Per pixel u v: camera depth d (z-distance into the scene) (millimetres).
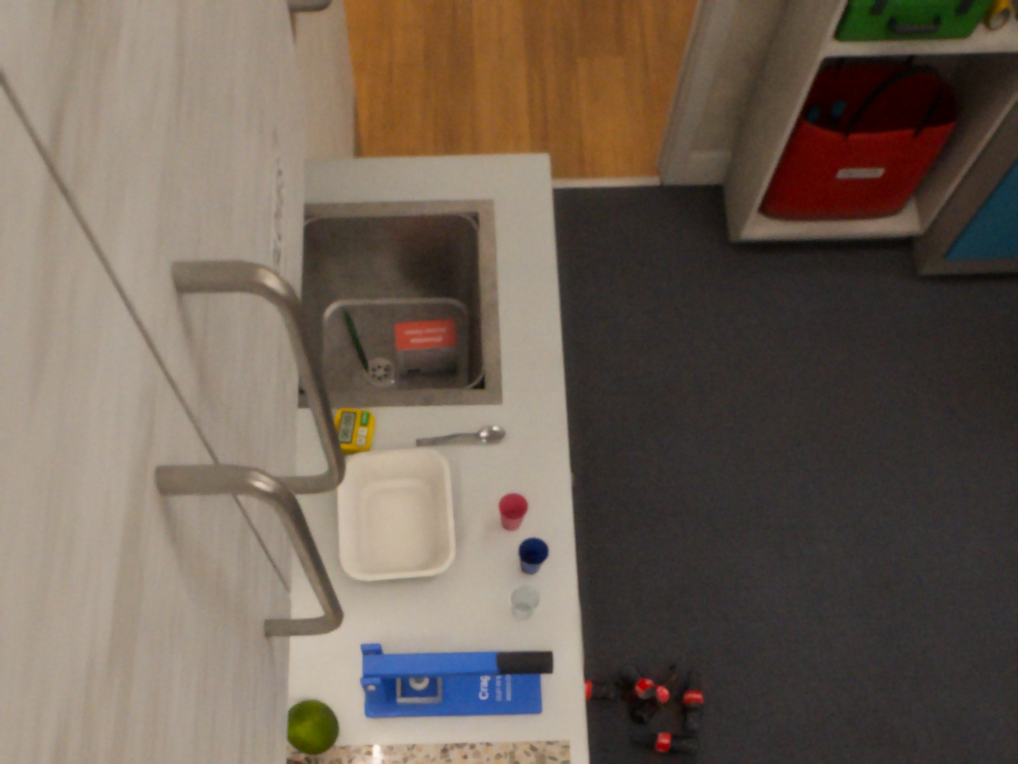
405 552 944
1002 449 1989
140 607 213
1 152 151
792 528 1940
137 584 212
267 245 375
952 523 1940
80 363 182
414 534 950
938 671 1846
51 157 171
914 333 2076
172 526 239
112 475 198
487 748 886
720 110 2010
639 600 1897
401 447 983
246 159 339
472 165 1091
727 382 2044
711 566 1917
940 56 1877
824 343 2071
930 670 1847
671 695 1838
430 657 814
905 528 1938
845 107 1877
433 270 1156
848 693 1835
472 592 934
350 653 916
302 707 829
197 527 263
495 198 1076
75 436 179
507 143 2244
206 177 281
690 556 1924
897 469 1978
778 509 1953
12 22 156
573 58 2320
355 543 930
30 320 160
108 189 199
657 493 1967
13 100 158
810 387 2038
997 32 1620
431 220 1078
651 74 2303
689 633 1875
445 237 1104
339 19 1664
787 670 1850
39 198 165
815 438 2001
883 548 1925
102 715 189
